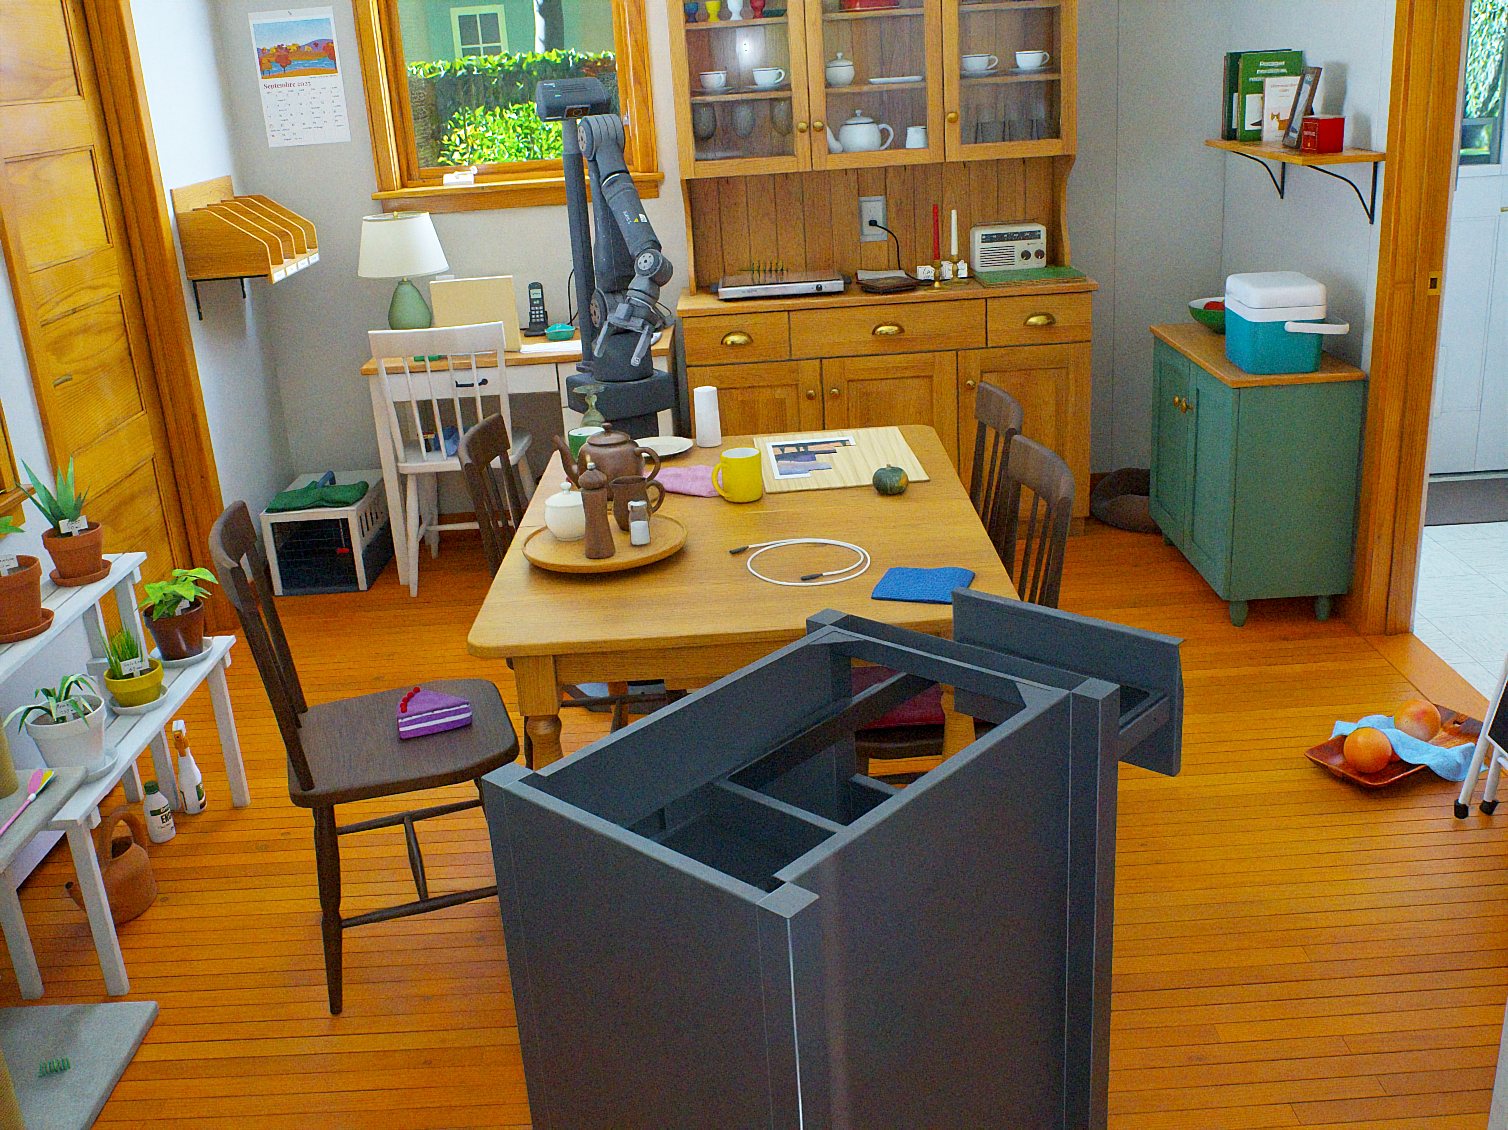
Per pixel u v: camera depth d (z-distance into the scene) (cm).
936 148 449.7
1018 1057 175.8
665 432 461.0
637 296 328.0
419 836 321.6
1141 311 498.5
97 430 385.3
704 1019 141.9
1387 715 345.7
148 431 415.6
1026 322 453.1
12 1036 256.0
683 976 142.2
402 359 439.5
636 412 360.5
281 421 507.1
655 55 470.2
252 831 328.4
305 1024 259.6
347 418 510.7
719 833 183.8
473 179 488.2
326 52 469.1
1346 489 386.5
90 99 389.6
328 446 514.1
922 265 490.0
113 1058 248.6
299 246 462.8
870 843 142.9
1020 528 481.9
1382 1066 230.4
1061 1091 186.9
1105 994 182.1
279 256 439.2
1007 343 456.1
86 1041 253.5
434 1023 257.7
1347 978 252.3
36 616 283.3
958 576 240.1
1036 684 170.9
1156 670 192.9
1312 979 252.9
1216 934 267.5
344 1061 249.0
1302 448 382.7
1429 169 347.8
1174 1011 247.3
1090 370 459.1
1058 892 175.5
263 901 299.9
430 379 441.6
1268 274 391.1
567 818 148.2
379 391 458.2
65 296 369.5
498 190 480.3
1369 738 313.9
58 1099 239.0
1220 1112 223.3
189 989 271.8
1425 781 314.9
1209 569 408.0
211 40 459.7
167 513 425.7
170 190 420.7
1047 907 174.1
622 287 355.6
